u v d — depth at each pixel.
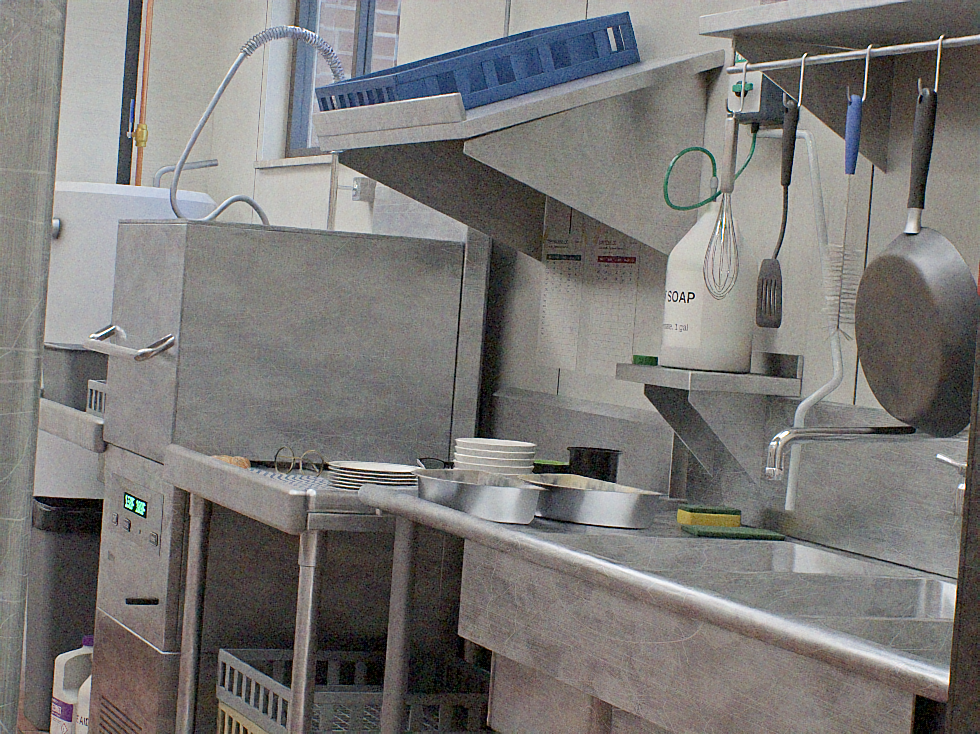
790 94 3.826
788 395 4.106
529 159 4.396
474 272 5.308
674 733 3.177
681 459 4.474
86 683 6.165
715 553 3.922
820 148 4.103
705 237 4.157
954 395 3.133
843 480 3.898
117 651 5.484
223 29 7.813
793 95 3.828
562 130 4.416
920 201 3.198
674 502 4.397
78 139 7.717
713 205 4.187
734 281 3.745
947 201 3.722
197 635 5.026
